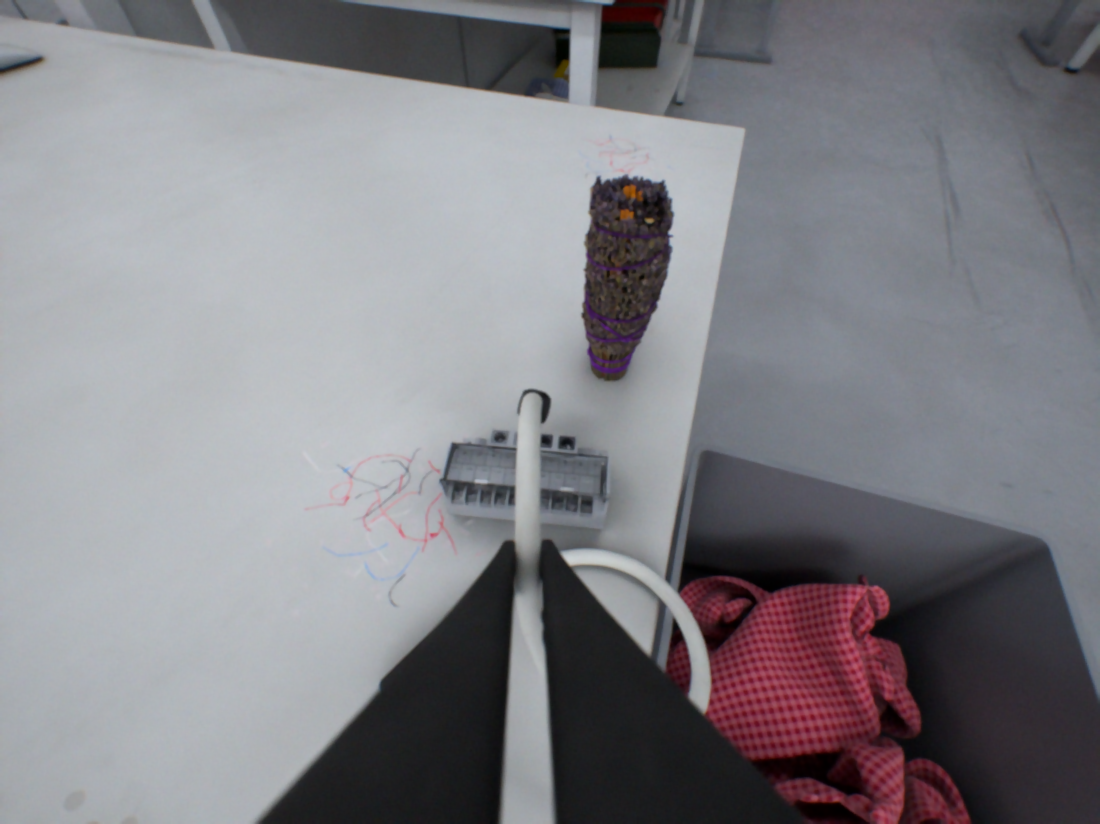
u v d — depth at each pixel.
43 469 0.269
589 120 0.548
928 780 0.625
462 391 0.306
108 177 0.459
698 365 0.322
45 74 0.603
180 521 0.252
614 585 0.234
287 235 0.406
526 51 2.329
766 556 0.858
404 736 0.069
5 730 0.197
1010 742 0.583
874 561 0.764
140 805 0.183
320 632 0.220
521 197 0.448
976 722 0.636
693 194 0.454
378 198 0.443
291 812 0.058
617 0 2.567
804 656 0.665
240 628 0.221
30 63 0.624
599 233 0.228
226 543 0.245
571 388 0.309
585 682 0.081
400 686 0.080
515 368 0.319
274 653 0.215
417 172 0.473
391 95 0.583
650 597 0.231
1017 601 0.624
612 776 0.063
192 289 0.363
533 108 0.566
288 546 0.244
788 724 0.605
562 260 0.390
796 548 0.807
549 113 0.558
